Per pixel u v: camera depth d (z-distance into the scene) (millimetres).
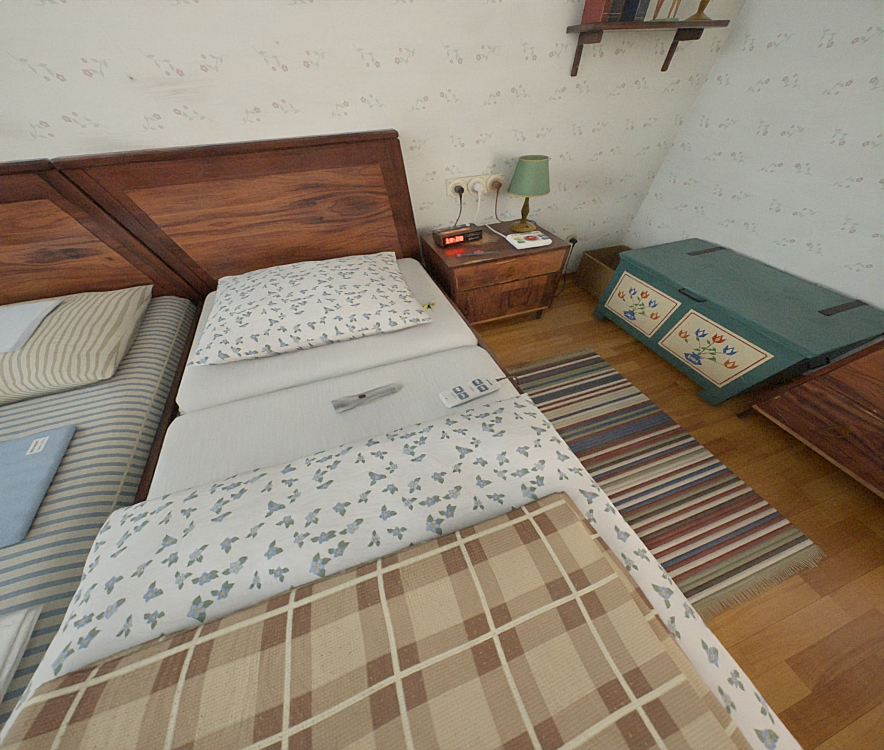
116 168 884
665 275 1227
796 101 1045
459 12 868
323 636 335
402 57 909
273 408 787
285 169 1014
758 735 322
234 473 661
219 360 846
